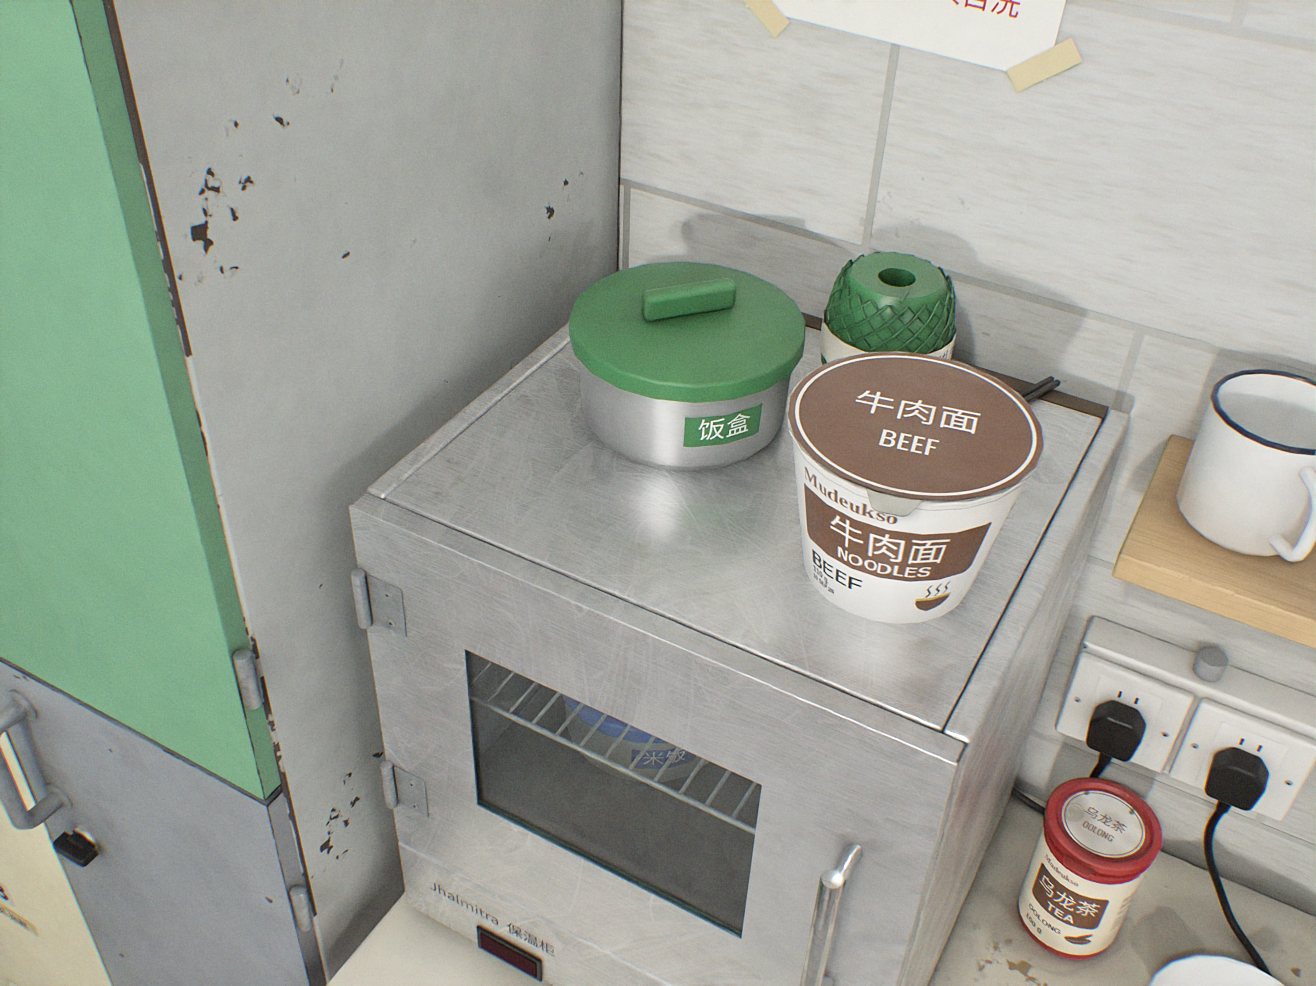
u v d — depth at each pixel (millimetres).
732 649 689
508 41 827
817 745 677
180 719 873
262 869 942
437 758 877
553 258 970
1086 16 788
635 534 755
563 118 916
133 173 604
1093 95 811
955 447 661
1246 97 768
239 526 754
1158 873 1088
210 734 863
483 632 771
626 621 702
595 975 932
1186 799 1080
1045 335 915
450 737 854
